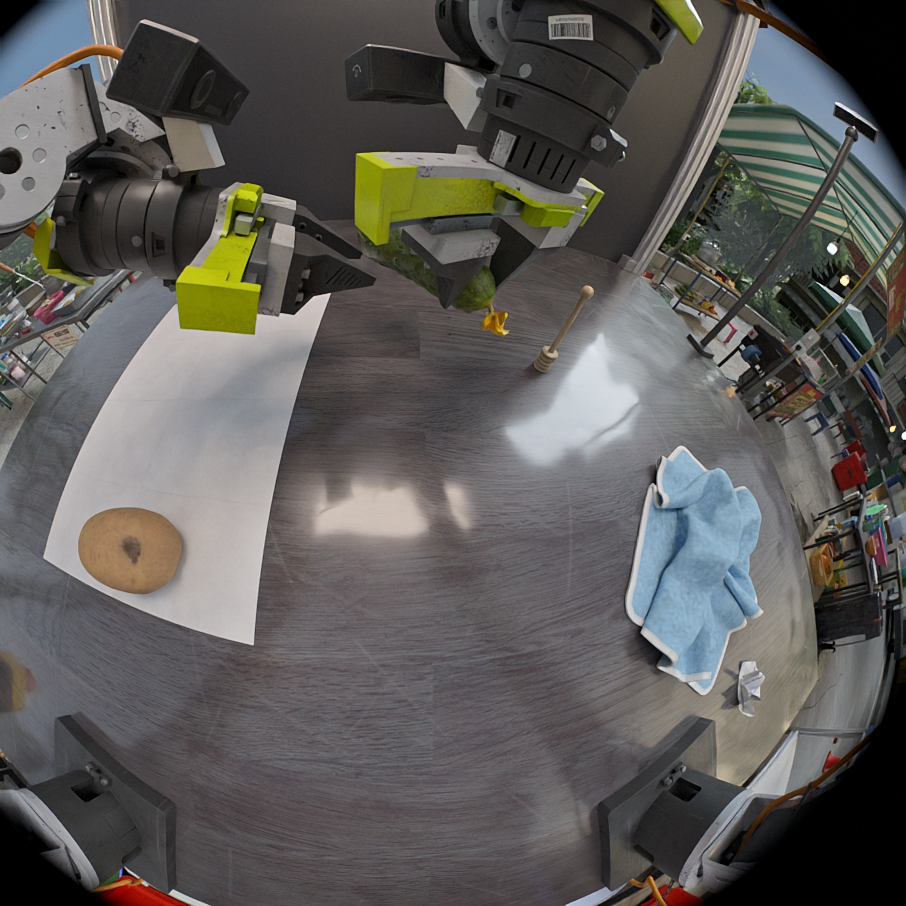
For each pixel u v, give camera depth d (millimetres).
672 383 296
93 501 160
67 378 241
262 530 172
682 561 143
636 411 257
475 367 271
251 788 69
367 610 151
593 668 125
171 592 137
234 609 140
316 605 150
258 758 84
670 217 382
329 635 140
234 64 179
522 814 63
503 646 140
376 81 67
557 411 247
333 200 482
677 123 197
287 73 224
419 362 269
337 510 186
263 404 231
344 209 504
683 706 89
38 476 157
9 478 142
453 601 156
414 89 76
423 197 82
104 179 55
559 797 68
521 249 147
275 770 81
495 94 57
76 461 177
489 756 96
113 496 167
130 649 105
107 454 187
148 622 121
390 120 333
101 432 199
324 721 108
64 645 83
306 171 415
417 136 363
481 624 148
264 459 202
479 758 95
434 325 304
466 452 217
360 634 142
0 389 870
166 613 128
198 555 156
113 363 257
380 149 387
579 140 58
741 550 138
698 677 87
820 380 872
